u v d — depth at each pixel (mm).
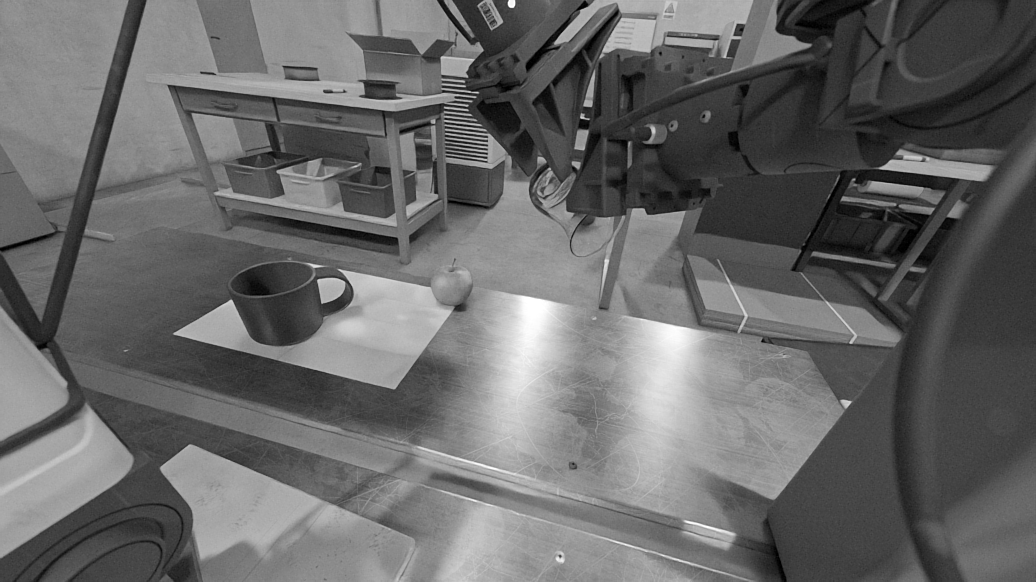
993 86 99
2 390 120
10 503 125
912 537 64
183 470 306
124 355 425
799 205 2233
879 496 214
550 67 253
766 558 307
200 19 3274
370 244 2401
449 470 350
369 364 442
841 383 973
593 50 276
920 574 196
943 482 181
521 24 257
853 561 223
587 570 279
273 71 2620
